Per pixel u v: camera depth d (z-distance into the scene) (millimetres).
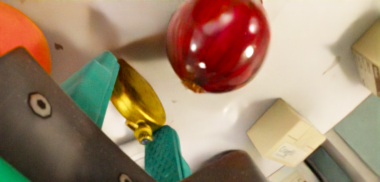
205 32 105
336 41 210
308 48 202
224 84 116
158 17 145
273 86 215
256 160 283
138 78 148
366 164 1196
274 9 168
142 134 115
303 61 210
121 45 147
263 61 118
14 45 82
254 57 111
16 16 89
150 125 129
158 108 144
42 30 124
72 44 136
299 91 233
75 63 143
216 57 106
